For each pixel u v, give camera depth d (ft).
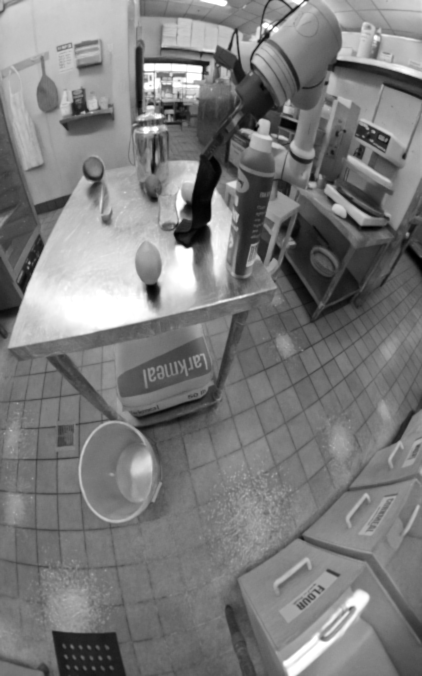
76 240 1.404
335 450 2.824
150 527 1.994
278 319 4.751
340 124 3.890
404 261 8.162
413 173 2.871
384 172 3.375
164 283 1.212
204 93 12.838
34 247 4.140
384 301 5.667
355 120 3.891
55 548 1.367
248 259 1.207
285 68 0.742
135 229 1.553
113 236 1.471
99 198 1.893
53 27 3.232
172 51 13.879
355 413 3.258
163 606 1.274
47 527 1.513
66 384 3.095
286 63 0.726
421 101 2.129
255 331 4.472
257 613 0.828
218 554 1.848
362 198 3.506
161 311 1.079
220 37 13.241
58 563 1.244
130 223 1.606
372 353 4.242
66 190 7.106
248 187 0.938
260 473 2.656
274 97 0.916
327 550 1.195
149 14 10.743
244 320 1.568
